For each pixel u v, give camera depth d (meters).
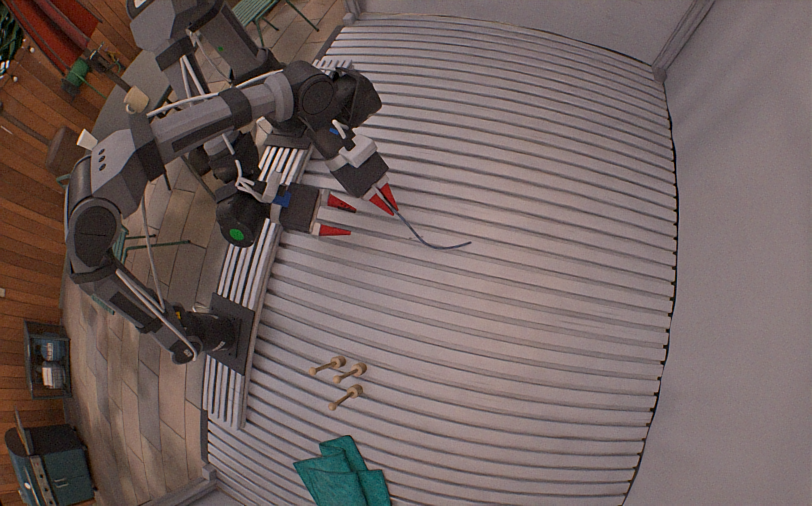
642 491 0.364
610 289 0.487
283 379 0.462
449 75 0.589
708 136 0.427
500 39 0.619
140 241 1.259
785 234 0.237
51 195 0.882
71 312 1.104
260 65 0.345
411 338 0.478
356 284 0.503
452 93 0.577
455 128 0.557
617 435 0.427
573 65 0.601
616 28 0.551
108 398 0.975
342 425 0.435
